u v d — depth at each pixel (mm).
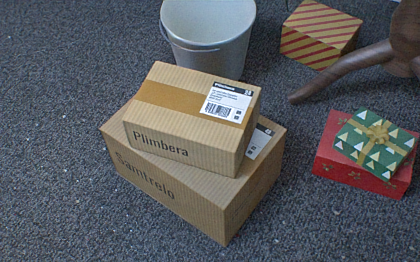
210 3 1184
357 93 1176
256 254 950
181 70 887
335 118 1042
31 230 994
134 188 1043
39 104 1187
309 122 1130
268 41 1289
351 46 1201
